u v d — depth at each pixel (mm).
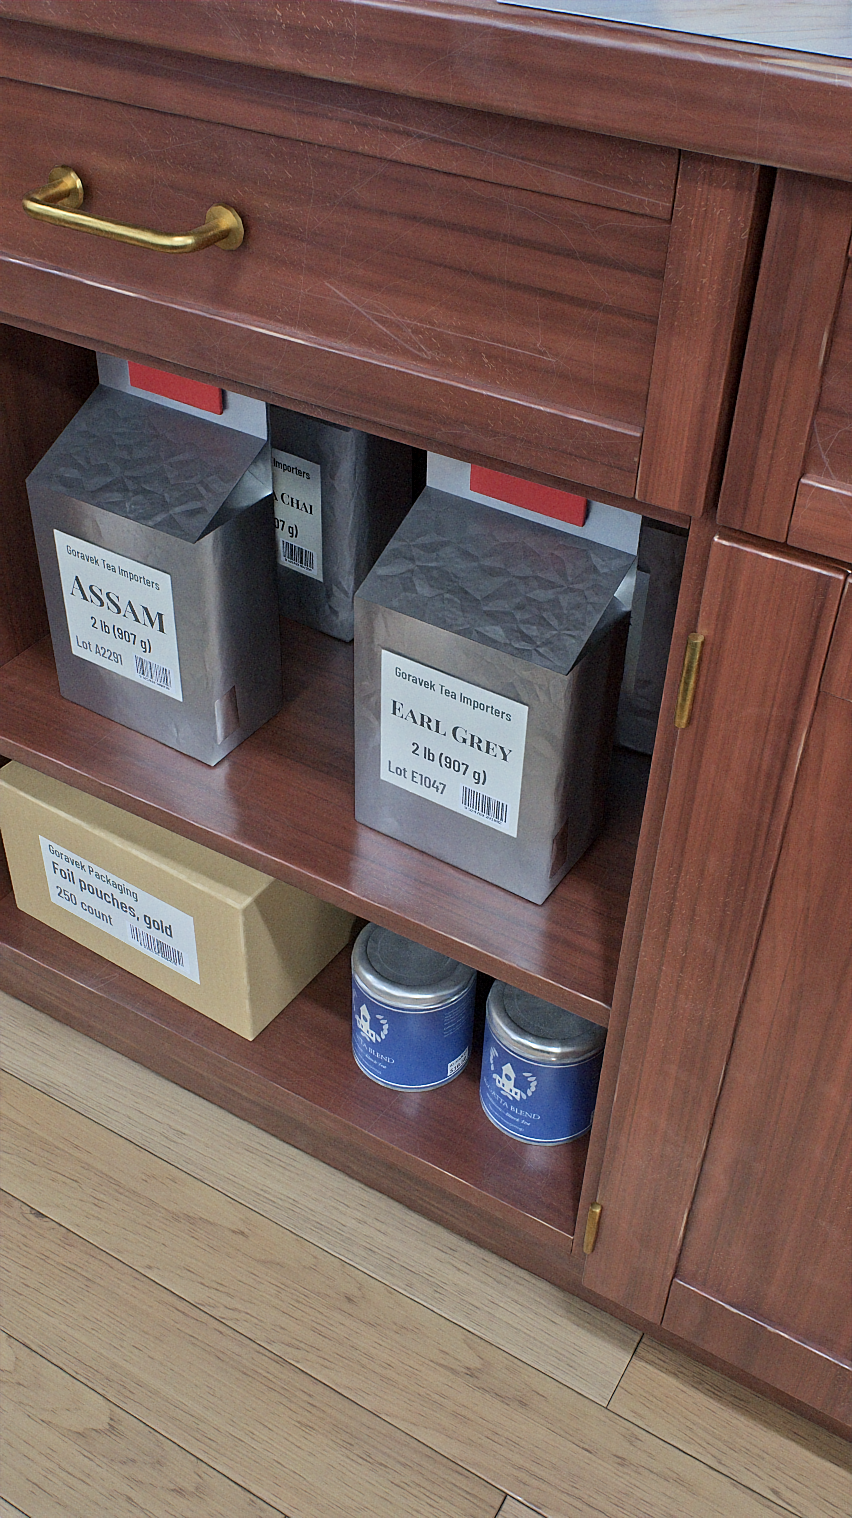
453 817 959
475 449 668
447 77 545
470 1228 1140
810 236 538
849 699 638
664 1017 813
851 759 662
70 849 1145
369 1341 1083
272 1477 1004
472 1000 1091
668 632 1012
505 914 955
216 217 670
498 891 972
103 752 1074
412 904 960
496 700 879
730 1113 838
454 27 533
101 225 664
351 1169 1186
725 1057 806
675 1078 837
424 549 905
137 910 1136
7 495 1094
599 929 947
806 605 623
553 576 874
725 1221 895
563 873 975
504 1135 1084
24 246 754
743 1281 919
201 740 1052
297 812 1028
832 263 539
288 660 1171
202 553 955
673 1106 851
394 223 633
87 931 1202
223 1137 1219
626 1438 1031
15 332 1043
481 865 970
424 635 885
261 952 1102
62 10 618
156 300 720
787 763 674
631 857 1001
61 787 1149
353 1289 1115
